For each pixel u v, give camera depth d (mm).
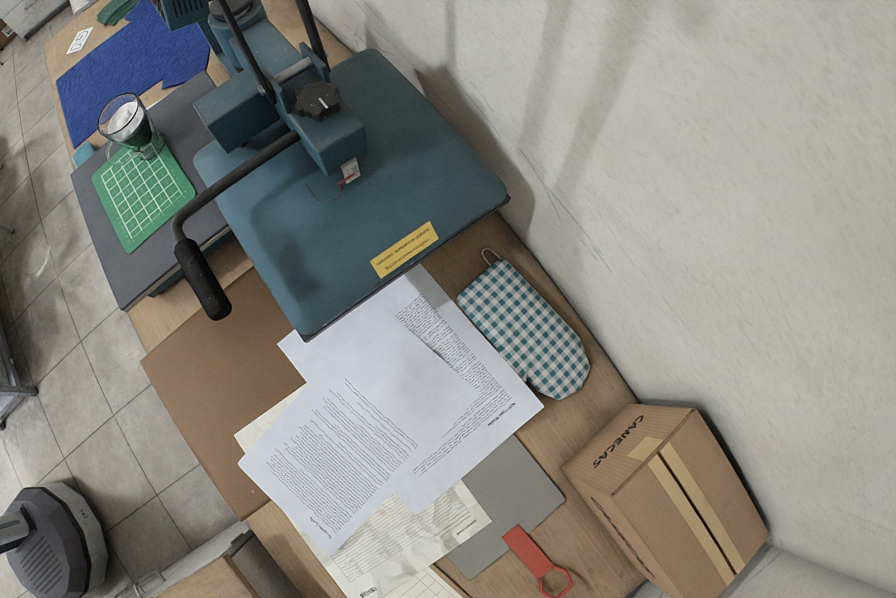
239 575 560
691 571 441
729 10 181
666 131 308
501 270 697
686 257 384
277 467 659
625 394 680
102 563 1200
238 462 659
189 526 1322
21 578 1022
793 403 328
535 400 658
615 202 439
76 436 1369
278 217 505
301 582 626
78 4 865
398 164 515
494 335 674
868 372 220
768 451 401
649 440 511
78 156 734
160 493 1341
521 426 673
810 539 370
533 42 374
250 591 553
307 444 666
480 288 694
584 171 453
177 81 787
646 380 617
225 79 792
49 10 1717
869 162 152
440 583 624
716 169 284
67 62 827
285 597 643
